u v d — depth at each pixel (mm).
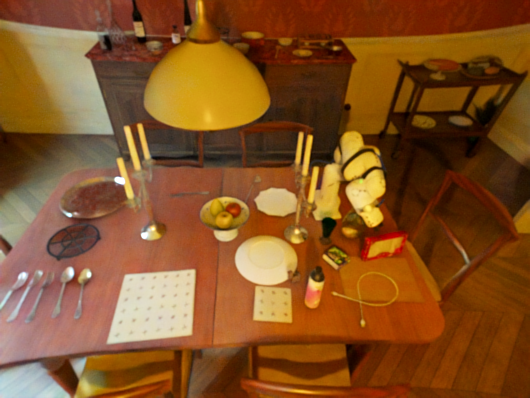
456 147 3607
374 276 1394
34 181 3018
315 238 1550
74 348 1159
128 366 1396
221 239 1525
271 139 3174
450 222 2743
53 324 1222
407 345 1967
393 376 1840
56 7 2938
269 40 3066
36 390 1784
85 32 3035
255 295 1305
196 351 1766
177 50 1007
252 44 2838
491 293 2257
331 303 1297
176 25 2819
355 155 1173
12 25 3010
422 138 3742
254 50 2852
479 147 3369
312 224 1620
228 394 1749
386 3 3003
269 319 1232
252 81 1025
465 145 3638
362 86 3456
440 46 3262
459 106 3670
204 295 1311
